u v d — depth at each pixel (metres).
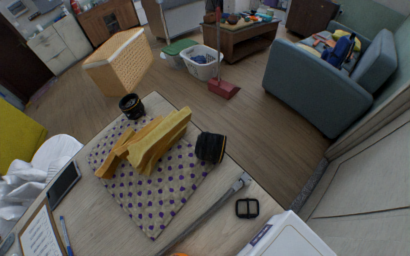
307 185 0.992
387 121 0.483
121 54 1.162
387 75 0.476
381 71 0.493
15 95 1.663
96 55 1.107
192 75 1.548
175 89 1.466
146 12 1.597
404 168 0.272
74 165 0.332
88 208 0.292
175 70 1.616
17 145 0.997
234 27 1.138
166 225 0.274
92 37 2.042
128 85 1.426
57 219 0.280
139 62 1.472
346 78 0.666
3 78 1.368
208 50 1.384
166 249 0.245
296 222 0.190
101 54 1.096
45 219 0.275
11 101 1.569
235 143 1.166
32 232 0.258
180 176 0.309
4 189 0.559
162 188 0.301
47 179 0.632
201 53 1.478
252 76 1.494
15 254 0.221
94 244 0.258
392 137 0.407
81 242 0.258
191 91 1.435
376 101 0.612
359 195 0.438
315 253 0.168
